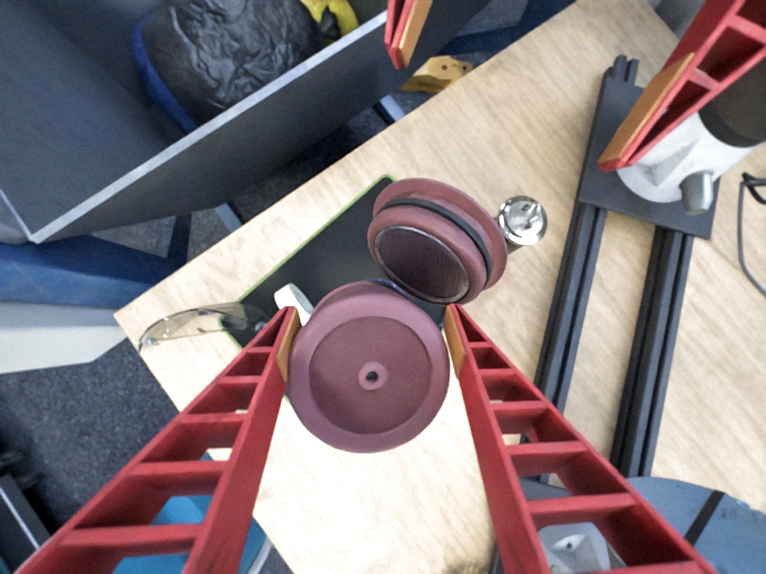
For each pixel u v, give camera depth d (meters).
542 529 0.303
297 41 0.625
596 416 0.354
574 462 0.069
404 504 0.334
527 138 0.383
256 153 0.502
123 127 0.636
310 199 0.362
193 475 0.059
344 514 0.330
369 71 0.460
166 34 0.527
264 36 0.585
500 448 0.063
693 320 0.371
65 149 0.387
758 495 0.355
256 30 0.574
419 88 1.325
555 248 0.371
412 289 0.137
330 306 0.091
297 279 0.349
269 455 0.332
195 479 0.061
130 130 0.663
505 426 0.079
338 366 0.093
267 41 0.591
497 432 0.066
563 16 0.403
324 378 0.092
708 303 0.375
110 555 0.057
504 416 0.075
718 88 0.067
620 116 0.352
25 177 0.293
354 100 0.639
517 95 0.388
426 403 0.097
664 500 0.176
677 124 0.071
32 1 0.622
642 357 0.348
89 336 0.353
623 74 0.365
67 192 0.334
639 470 0.325
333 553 0.326
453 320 0.100
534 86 0.391
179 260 0.548
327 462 0.334
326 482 0.332
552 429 0.073
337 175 0.366
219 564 0.052
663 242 0.365
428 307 0.354
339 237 0.357
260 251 0.353
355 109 0.799
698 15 0.073
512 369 0.082
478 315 0.359
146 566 0.634
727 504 0.165
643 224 0.380
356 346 0.093
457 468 0.341
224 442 0.074
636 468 0.320
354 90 0.530
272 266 0.352
